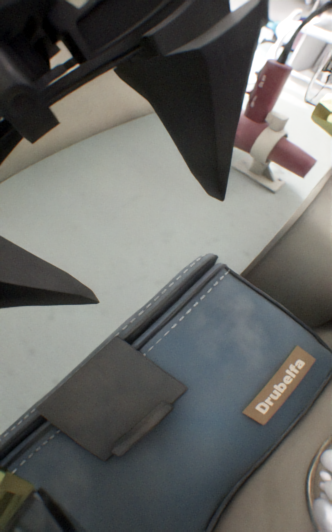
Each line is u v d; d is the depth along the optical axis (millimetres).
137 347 138
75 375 125
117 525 100
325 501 73
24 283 86
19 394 274
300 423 131
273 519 89
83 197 428
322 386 140
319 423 116
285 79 331
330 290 199
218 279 161
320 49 1094
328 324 223
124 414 119
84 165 466
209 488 110
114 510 102
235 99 77
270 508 93
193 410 128
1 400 265
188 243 415
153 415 108
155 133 545
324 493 78
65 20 57
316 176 572
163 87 85
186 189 471
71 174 450
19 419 117
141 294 365
